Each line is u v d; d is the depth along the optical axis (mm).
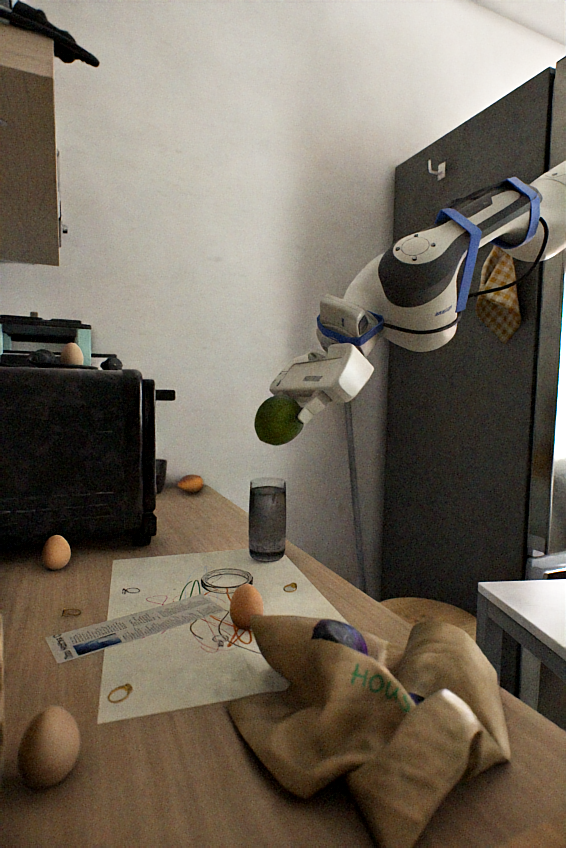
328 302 666
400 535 1655
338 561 1704
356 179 1620
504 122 1245
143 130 1329
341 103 1575
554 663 620
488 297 1191
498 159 1264
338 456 1672
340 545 1703
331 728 375
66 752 350
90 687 475
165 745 400
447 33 1730
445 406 1452
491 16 1808
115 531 858
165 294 1387
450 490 1438
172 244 1384
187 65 1365
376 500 1754
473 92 1800
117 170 1309
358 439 1701
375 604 671
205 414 1462
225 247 1450
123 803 343
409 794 314
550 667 628
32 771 340
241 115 1440
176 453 1434
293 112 1508
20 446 781
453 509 1428
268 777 369
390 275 622
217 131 1414
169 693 467
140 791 354
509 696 472
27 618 613
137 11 1300
